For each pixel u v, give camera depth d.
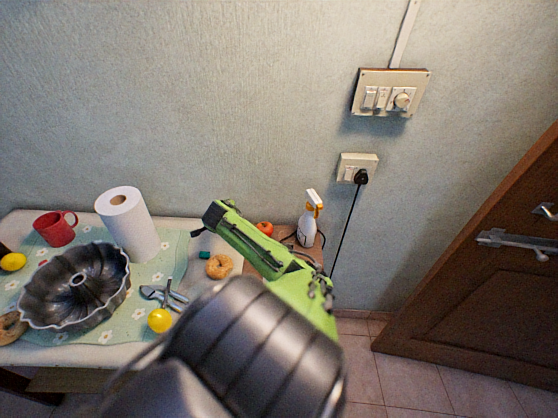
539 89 0.658
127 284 0.781
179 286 0.836
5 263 0.826
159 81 0.701
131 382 0.153
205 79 0.690
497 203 0.672
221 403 0.145
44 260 0.873
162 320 0.692
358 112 0.688
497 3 0.554
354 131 0.760
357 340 1.477
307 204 0.854
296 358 0.152
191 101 0.733
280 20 0.591
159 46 0.644
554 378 1.238
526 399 1.314
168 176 0.924
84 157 0.893
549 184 0.616
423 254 1.122
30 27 0.642
